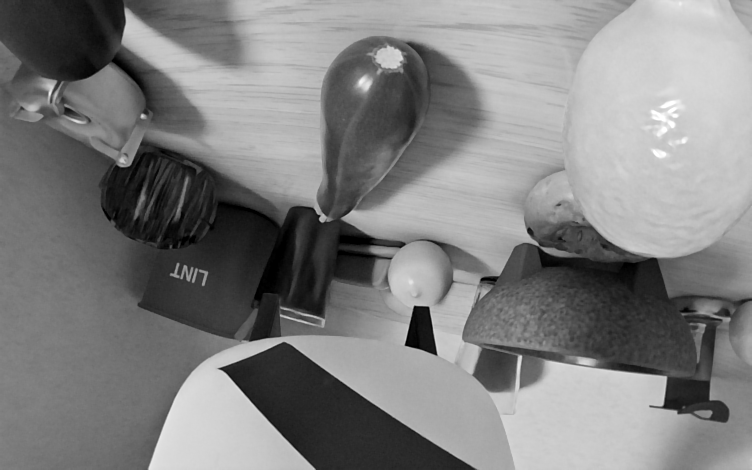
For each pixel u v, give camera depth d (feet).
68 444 1.158
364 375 0.220
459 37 0.412
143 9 0.450
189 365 1.928
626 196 0.270
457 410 0.220
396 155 0.497
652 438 1.466
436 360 0.256
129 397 1.501
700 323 1.125
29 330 1.001
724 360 1.443
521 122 0.536
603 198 0.292
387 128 0.413
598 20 0.328
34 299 1.016
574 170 0.317
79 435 1.216
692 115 0.213
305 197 1.121
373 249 1.355
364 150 0.456
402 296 1.135
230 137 0.827
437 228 1.105
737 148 0.207
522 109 0.507
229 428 0.188
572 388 1.610
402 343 1.798
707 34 0.202
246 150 0.880
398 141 0.442
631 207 0.272
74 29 0.311
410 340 0.354
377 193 0.956
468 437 0.207
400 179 0.843
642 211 0.266
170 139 0.912
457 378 0.248
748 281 0.840
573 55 0.385
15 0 0.241
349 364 0.226
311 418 0.176
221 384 0.217
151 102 0.730
